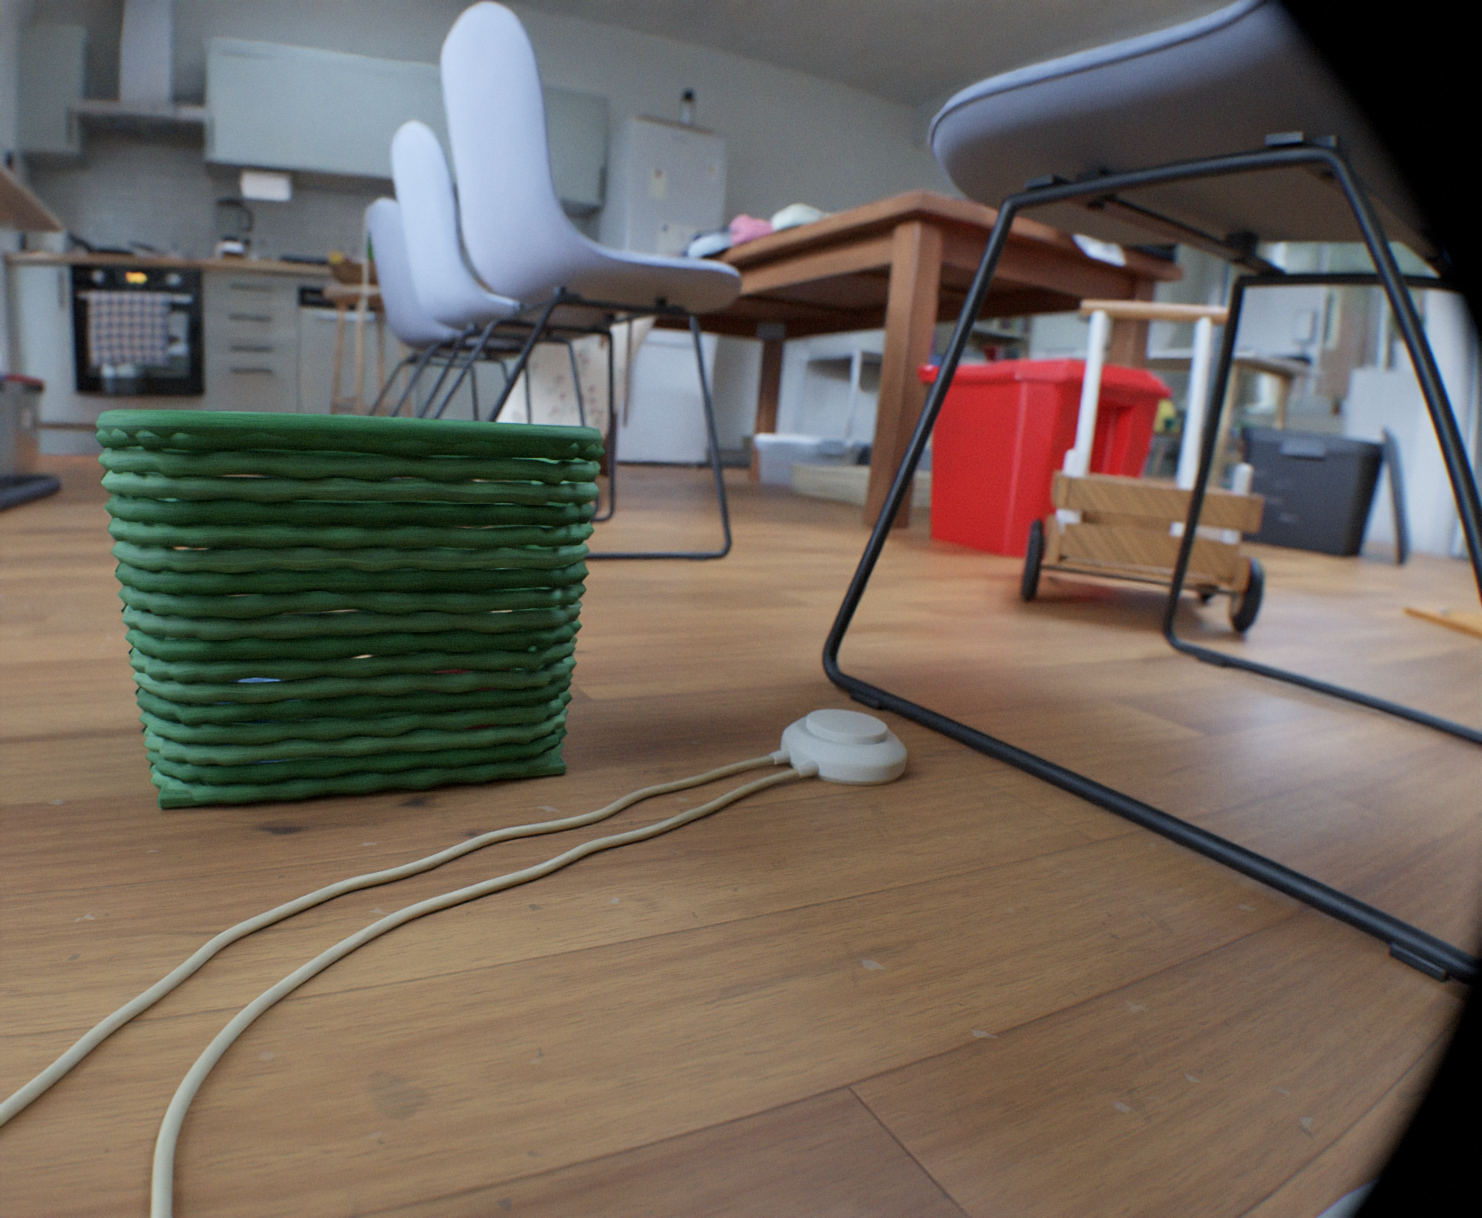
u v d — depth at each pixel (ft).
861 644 2.788
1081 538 3.445
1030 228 6.132
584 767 1.660
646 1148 0.770
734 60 16.389
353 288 9.322
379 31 14.038
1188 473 4.081
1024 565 3.636
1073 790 1.596
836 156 17.742
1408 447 10.221
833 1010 0.978
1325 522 7.374
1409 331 1.108
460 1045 0.896
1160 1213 0.678
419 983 0.995
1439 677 2.777
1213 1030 0.928
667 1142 0.778
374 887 1.197
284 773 1.412
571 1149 0.766
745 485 11.660
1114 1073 0.866
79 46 11.627
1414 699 2.447
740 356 18.202
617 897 1.203
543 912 1.157
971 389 5.529
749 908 1.191
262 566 1.300
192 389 12.832
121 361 12.169
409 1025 0.922
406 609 1.390
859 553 5.091
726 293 4.410
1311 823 1.507
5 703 1.834
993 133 1.835
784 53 16.047
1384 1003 0.945
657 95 16.061
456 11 14.375
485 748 1.531
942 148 2.013
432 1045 0.893
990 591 3.985
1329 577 5.697
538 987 0.999
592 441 1.436
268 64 12.698
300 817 1.394
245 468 1.242
